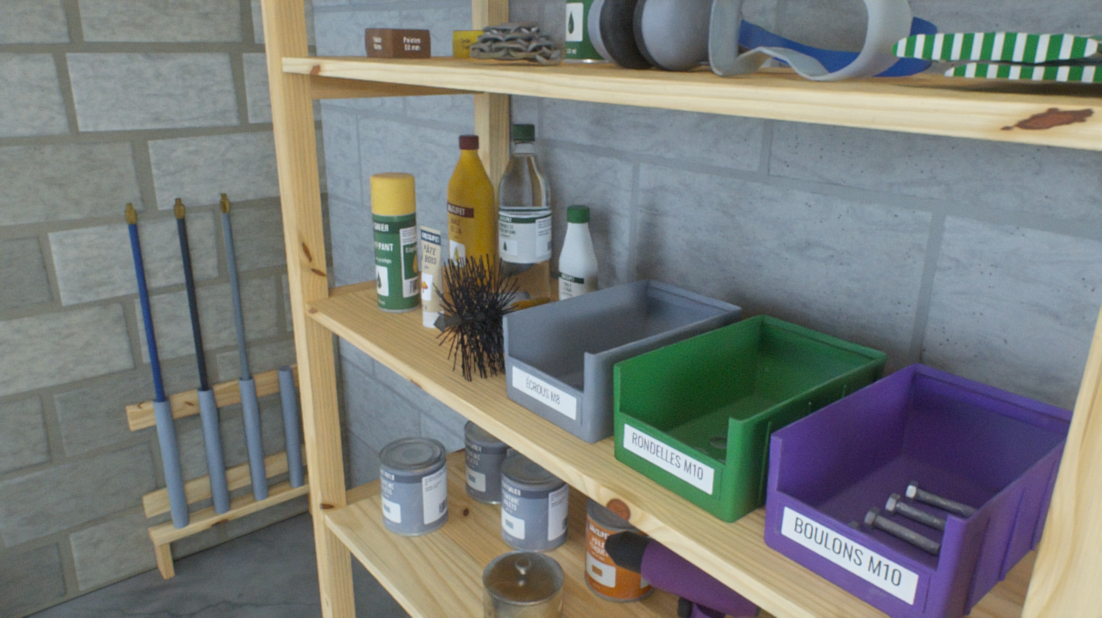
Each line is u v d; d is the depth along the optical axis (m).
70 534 1.828
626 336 0.991
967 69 0.461
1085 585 0.405
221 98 1.793
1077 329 0.743
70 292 1.695
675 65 0.719
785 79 0.603
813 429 0.639
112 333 1.771
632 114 1.133
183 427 1.935
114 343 1.779
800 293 0.974
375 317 1.135
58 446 1.763
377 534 1.267
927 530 0.647
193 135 1.776
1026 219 0.760
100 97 1.639
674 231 1.115
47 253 1.651
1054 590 0.418
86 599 1.867
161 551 1.912
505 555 1.093
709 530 0.650
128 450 1.862
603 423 0.785
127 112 1.678
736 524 0.658
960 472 0.725
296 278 1.190
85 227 1.684
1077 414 0.392
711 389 0.836
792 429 0.617
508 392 0.877
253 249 1.932
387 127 1.700
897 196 0.855
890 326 0.890
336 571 1.366
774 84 0.525
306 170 1.145
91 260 1.705
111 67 1.638
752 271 1.024
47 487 1.767
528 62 0.977
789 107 0.487
